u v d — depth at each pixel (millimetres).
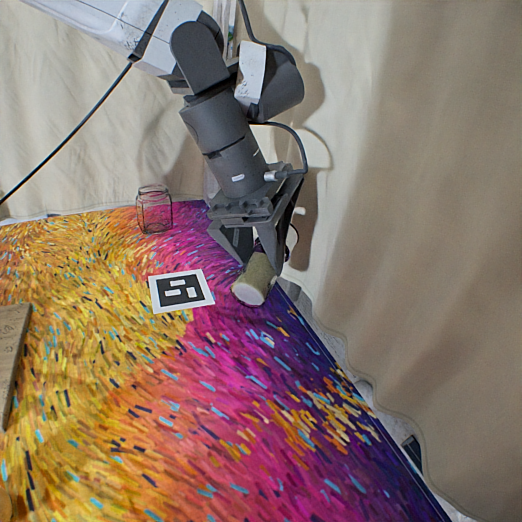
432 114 197
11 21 341
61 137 507
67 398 255
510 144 138
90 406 254
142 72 503
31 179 534
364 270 311
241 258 340
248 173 272
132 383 286
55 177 548
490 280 167
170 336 350
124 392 275
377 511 196
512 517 149
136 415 256
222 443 246
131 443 232
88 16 141
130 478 205
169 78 216
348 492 212
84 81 473
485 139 157
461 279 183
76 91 475
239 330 372
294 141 364
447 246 206
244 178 274
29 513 158
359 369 318
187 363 319
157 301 399
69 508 171
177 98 579
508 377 162
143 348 328
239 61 210
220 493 206
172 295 414
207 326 372
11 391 240
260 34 383
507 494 147
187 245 534
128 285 421
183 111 230
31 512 159
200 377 306
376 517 192
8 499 148
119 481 200
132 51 170
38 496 171
